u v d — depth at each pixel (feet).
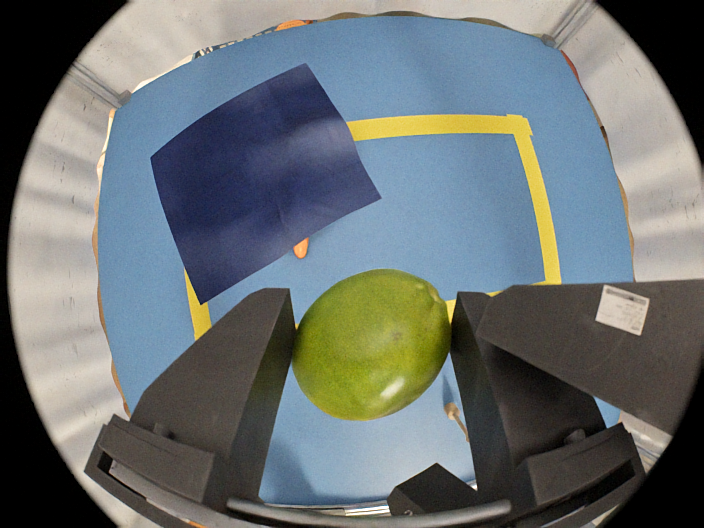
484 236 1.396
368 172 1.394
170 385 0.213
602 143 1.419
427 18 1.417
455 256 1.393
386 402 0.302
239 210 1.380
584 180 1.411
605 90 1.192
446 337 0.328
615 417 1.392
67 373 0.862
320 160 1.282
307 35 1.405
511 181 1.403
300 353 0.334
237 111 1.388
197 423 0.184
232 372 0.237
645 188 1.169
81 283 1.185
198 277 1.372
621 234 1.410
